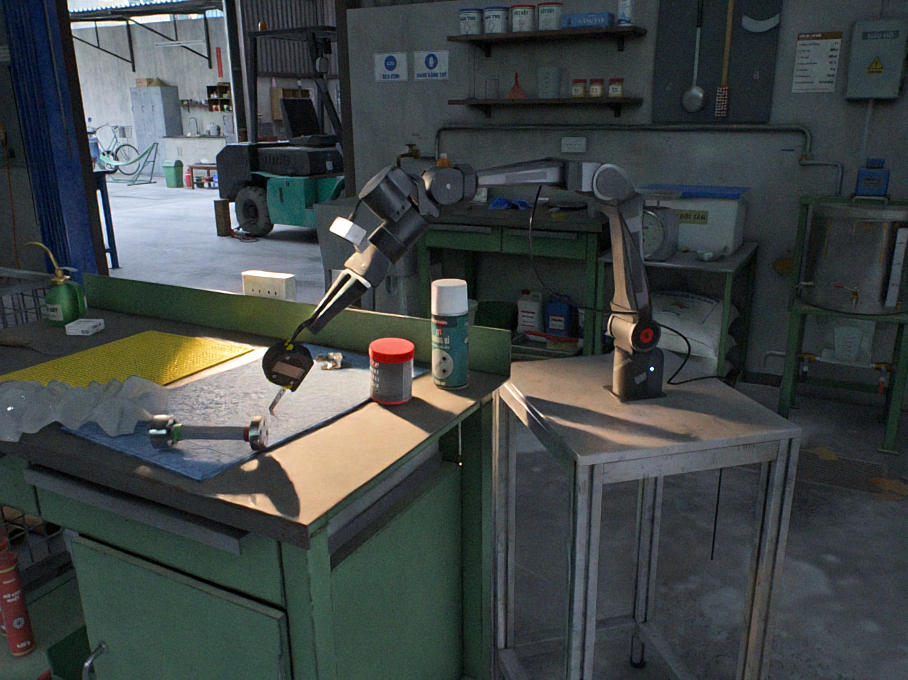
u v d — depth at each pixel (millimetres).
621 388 1388
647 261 3128
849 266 2918
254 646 1065
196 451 1115
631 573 2267
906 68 3097
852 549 2378
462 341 1336
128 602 1187
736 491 2742
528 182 1204
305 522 928
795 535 2458
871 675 1853
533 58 3809
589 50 3670
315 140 7985
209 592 1082
